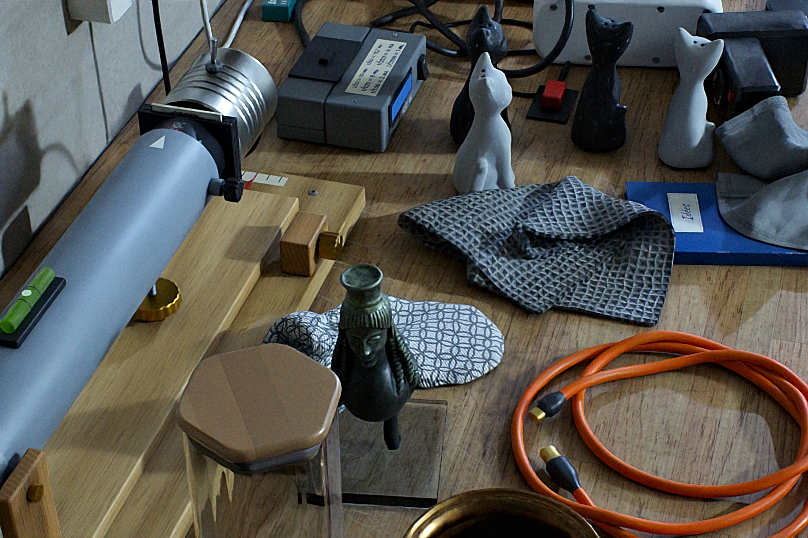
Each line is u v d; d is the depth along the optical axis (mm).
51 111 1204
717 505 974
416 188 1251
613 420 1036
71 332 895
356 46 1338
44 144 1202
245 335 1072
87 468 954
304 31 1439
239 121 1082
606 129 1271
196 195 1026
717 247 1165
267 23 1467
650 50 1380
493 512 808
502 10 1449
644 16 1361
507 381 1068
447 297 1141
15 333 872
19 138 1162
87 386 1013
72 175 1257
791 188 1176
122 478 947
